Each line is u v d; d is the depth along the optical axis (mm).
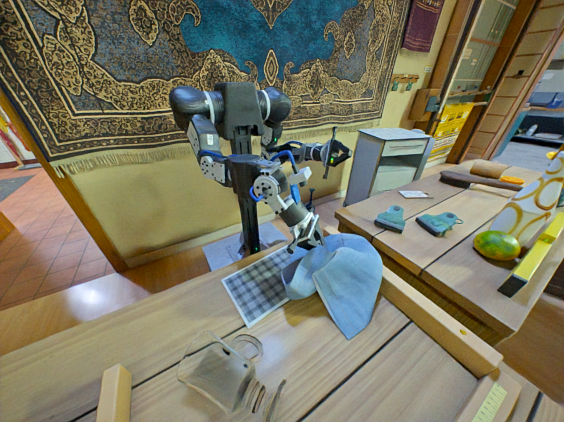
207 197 1611
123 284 1426
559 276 1238
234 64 1226
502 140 3489
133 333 381
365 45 1635
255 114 645
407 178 1775
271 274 495
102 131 1061
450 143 2937
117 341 369
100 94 1000
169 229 1575
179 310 420
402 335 375
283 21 1251
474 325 411
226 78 1231
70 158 1059
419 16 1777
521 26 2527
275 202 382
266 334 378
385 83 1930
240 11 1133
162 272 1517
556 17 2649
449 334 339
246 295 445
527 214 452
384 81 1911
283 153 359
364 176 1837
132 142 1163
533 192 442
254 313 410
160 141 1228
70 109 965
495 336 384
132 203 1352
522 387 291
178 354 351
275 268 511
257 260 540
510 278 385
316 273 382
